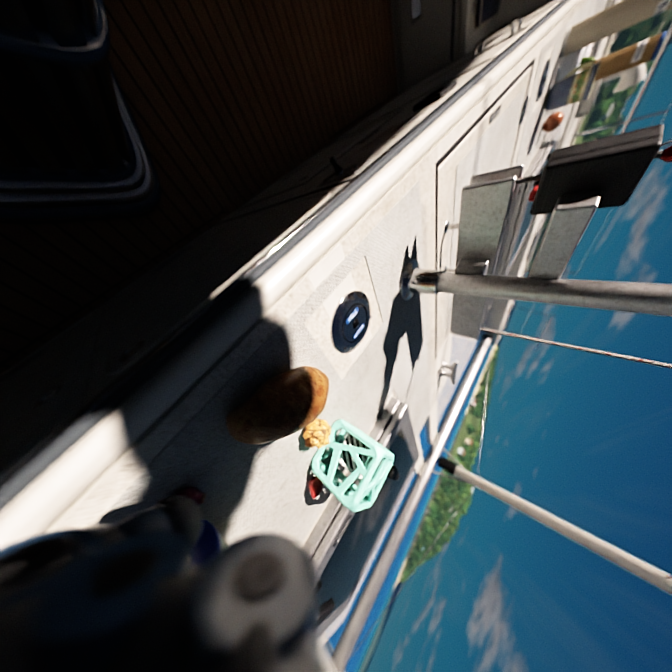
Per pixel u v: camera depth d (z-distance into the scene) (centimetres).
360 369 34.2
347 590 67.3
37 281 62.5
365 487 26.0
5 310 60.0
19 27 22.1
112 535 6.0
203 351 15.6
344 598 64.3
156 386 14.3
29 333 64.2
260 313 18.1
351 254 24.1
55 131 36.3
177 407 15.4
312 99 104.9
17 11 20.9
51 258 63.0
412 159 27.4
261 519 26.8
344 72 112.9
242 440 16.7
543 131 91.8
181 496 8.3
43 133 38.3
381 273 30.0
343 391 32.3
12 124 32.8
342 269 23.8
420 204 32.3
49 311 65.7
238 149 88.8
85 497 13.1
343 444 30.1
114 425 13.3
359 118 130.0
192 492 16.9
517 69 45.7
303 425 18.3
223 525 22.2
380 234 27.0
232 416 16.7
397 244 30.9
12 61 26.8
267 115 92.8
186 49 70.0
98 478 13.5
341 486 27.2
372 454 27.4
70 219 58.7
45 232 61.0
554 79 76.1
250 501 24.2
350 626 257.9
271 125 95.1
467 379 385.4
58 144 41.5
